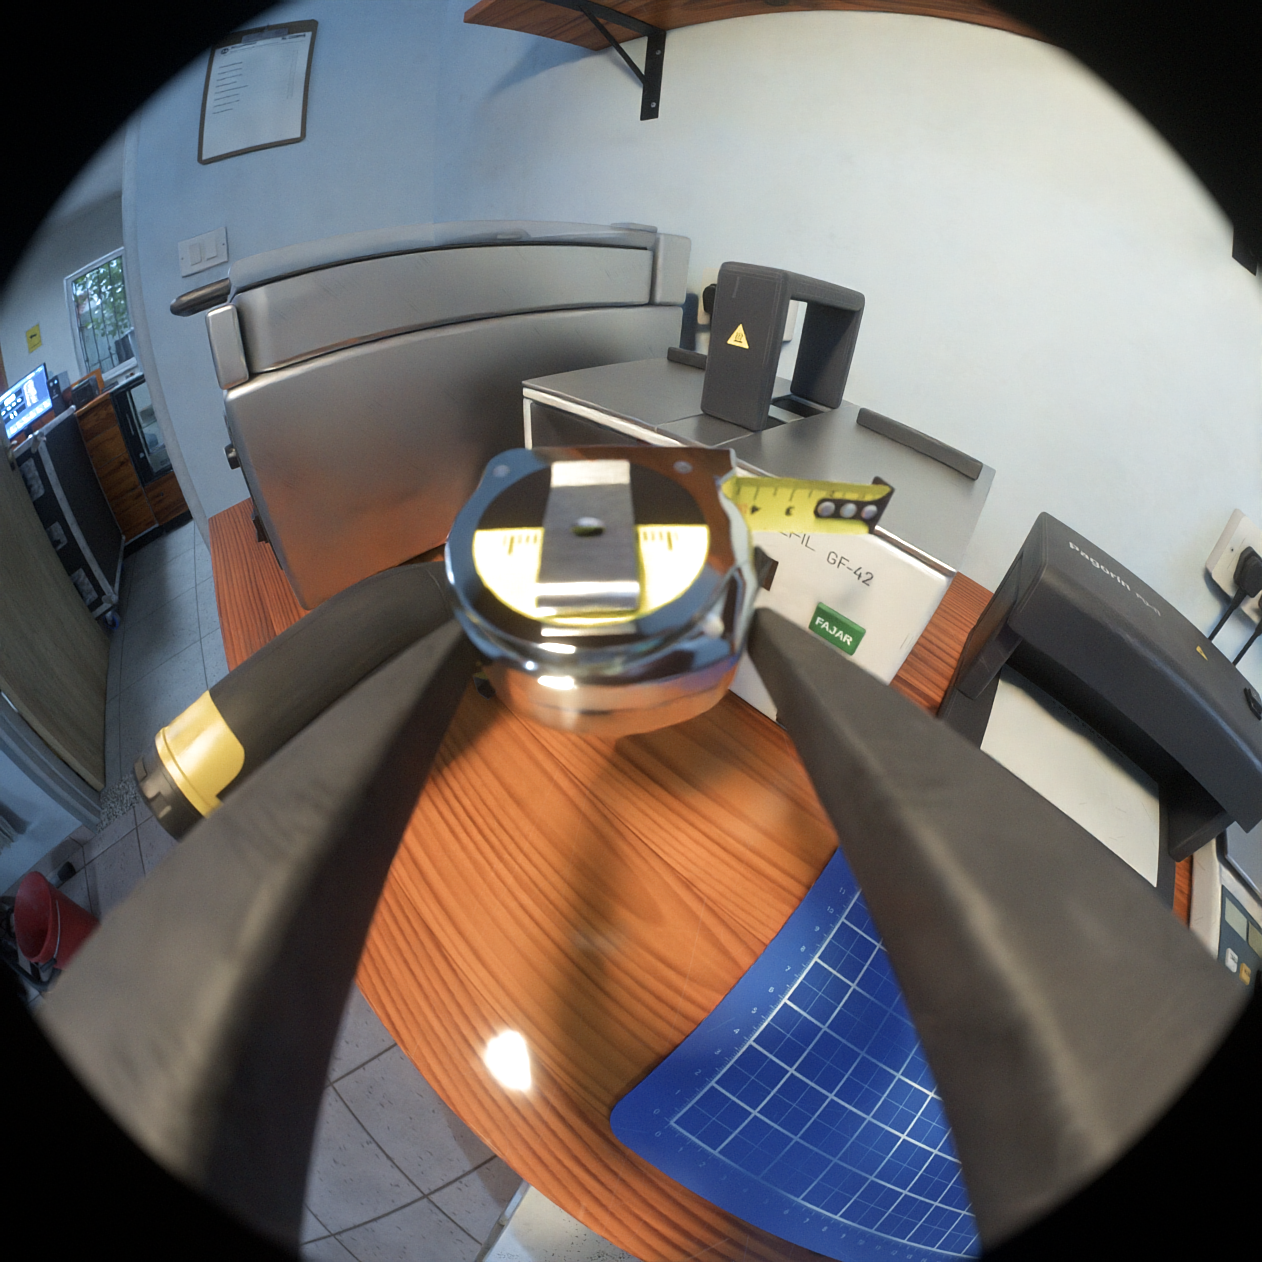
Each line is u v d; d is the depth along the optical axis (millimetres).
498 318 288
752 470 197
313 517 266
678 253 355
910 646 181
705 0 168
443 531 360
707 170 374
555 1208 151
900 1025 144
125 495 1447
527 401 288
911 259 305
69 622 851
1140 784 209
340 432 250
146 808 787
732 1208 83
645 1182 97
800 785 248
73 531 878
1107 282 178
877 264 331
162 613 1341
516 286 277
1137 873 160
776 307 181
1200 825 139
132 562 1582
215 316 146
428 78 451
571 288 309
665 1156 106
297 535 263
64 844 542
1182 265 104
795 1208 79
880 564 174
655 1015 158
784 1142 108
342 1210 246
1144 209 101
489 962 169
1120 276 164
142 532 1631
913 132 213
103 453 1221
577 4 181
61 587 832
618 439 337
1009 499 359
